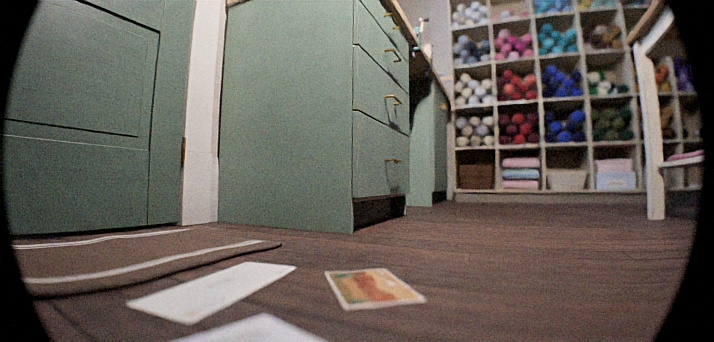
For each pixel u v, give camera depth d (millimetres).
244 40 1117
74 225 689
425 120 1996
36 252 470
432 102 1986
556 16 2251
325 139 932
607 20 2213
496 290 405
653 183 1029
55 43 646
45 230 623
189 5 1013
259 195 1030
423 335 286
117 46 799
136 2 840
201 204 1047
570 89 2202
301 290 412
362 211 1061
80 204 706
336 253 635
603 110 2323
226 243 673
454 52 2612
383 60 1113
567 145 2151
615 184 1999
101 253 528
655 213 1017
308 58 982
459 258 594
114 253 536
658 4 807
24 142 584
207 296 371
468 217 1321
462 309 346
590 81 2303
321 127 941
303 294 397
